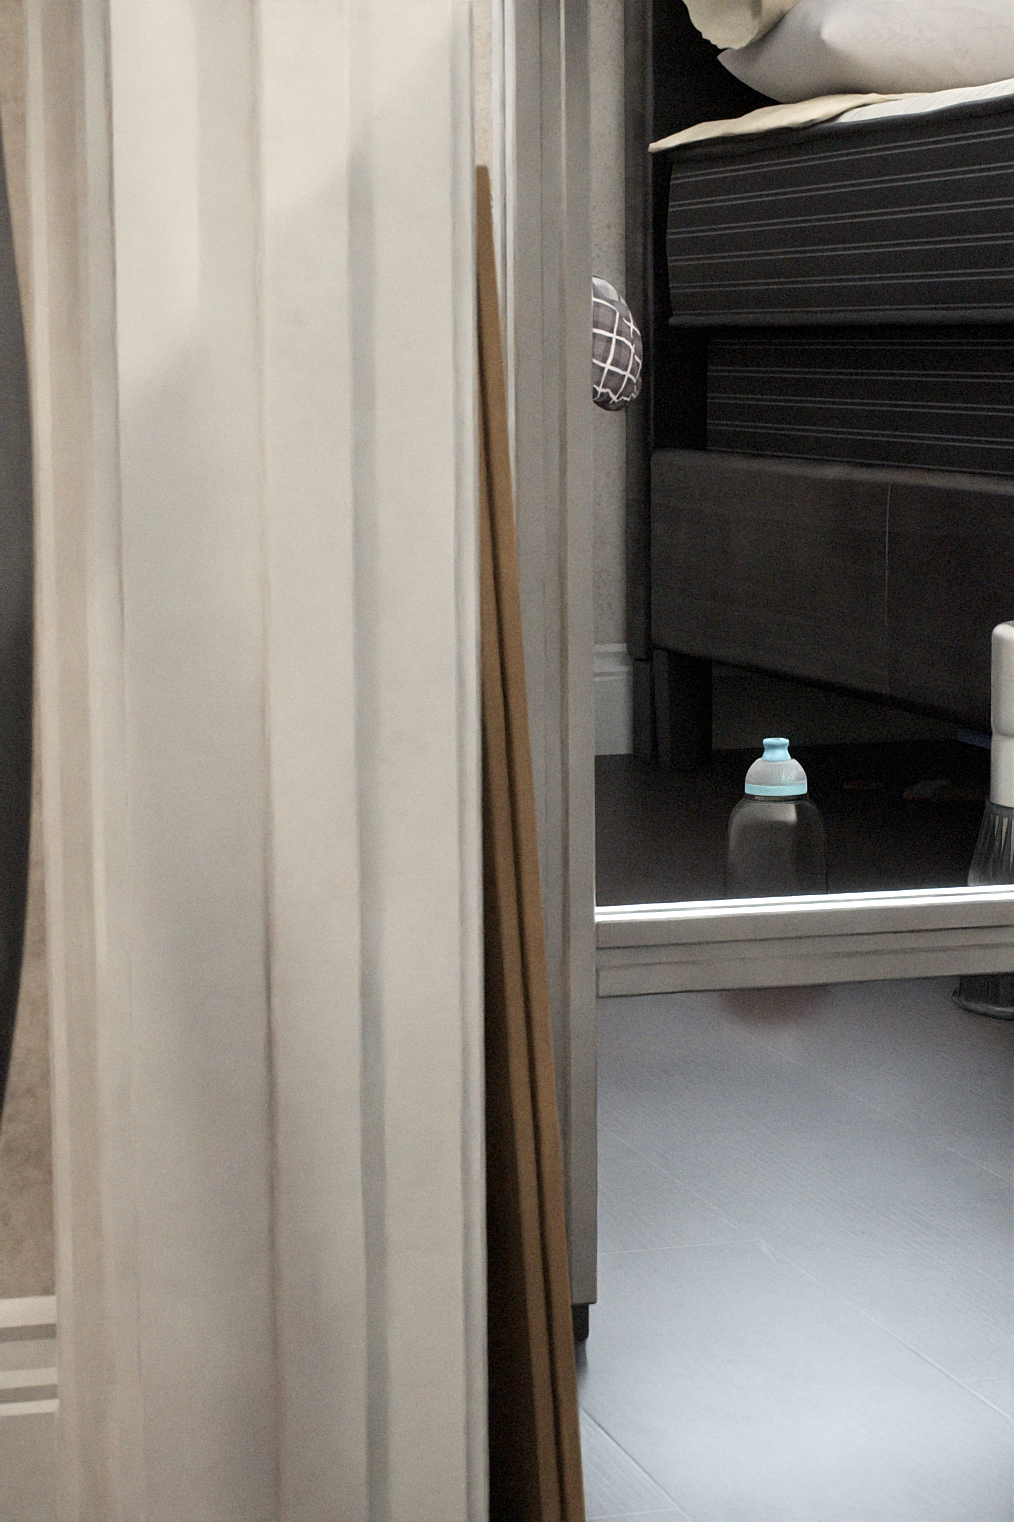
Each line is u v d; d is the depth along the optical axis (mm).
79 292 1178
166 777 1197
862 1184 2052
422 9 1190
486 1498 1272
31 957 1333
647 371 3987
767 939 1734
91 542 1187
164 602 1189
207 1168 1218
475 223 1214
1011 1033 2488
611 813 3642
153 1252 1216
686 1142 2162
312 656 1195
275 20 1165
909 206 3213
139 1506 1231
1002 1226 1953
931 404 3336
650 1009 2587
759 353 3770
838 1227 1954
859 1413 1619
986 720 3133
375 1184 1237
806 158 3470
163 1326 1220
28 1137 1341
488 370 1277
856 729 4240
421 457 1209
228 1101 1217
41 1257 1348
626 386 3515
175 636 1192
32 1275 1348
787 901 1762
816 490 3497
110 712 1194
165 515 1186
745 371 3813
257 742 1205
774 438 3734
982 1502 1494
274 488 1184
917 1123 2208
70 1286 1283
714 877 3209
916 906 1752
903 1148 2141
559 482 1686
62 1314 1286
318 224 1178
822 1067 2379
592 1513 1485
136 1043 1205
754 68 3770
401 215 1197
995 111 3023
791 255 3514
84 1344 1263
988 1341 1732
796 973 1740
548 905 1711
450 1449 1257
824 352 3589
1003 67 3552
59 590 1240
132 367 1176
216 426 1187
